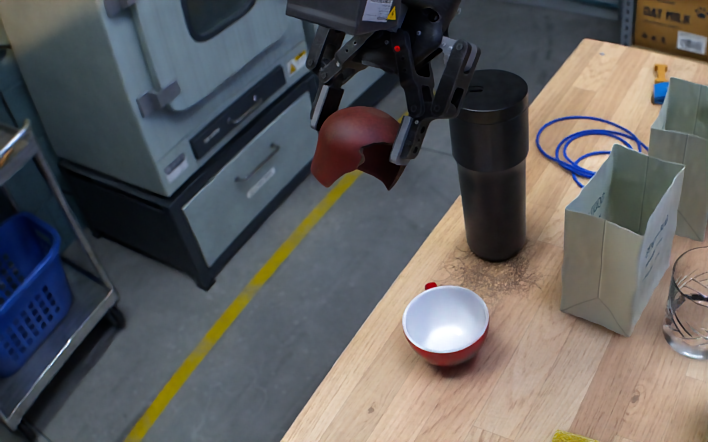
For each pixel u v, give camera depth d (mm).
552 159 942
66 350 1580
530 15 3113
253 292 1937
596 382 698
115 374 1719
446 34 497
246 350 1789
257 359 1768
